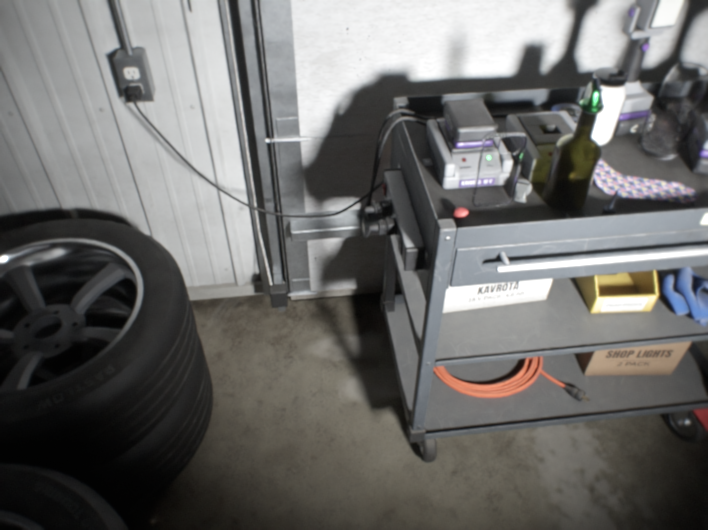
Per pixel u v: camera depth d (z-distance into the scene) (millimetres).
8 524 1017
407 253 1107
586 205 1096
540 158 1107
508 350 1286
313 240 1838
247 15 1312
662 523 1488
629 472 1586
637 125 1258
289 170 1646
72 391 1189
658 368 1587
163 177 1702
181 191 1744
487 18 1415
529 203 1100
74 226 1563
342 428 1680
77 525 998
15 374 1283
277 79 1456
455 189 1131
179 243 1880
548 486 1557
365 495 1539
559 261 1023
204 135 1625
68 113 1533
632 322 1345
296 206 1736
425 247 1113
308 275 1940
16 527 1013
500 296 1358
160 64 1473
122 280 1526
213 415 1710
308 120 1546
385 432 1671
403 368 1623
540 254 1061
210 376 1707
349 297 2048
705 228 1069
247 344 1898
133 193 1728
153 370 1286
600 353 1536
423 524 1485
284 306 1856
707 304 1321
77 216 1757
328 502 1525
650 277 1353
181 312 1383
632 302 1341
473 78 1520
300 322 1965
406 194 1228
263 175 1611
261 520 1491
